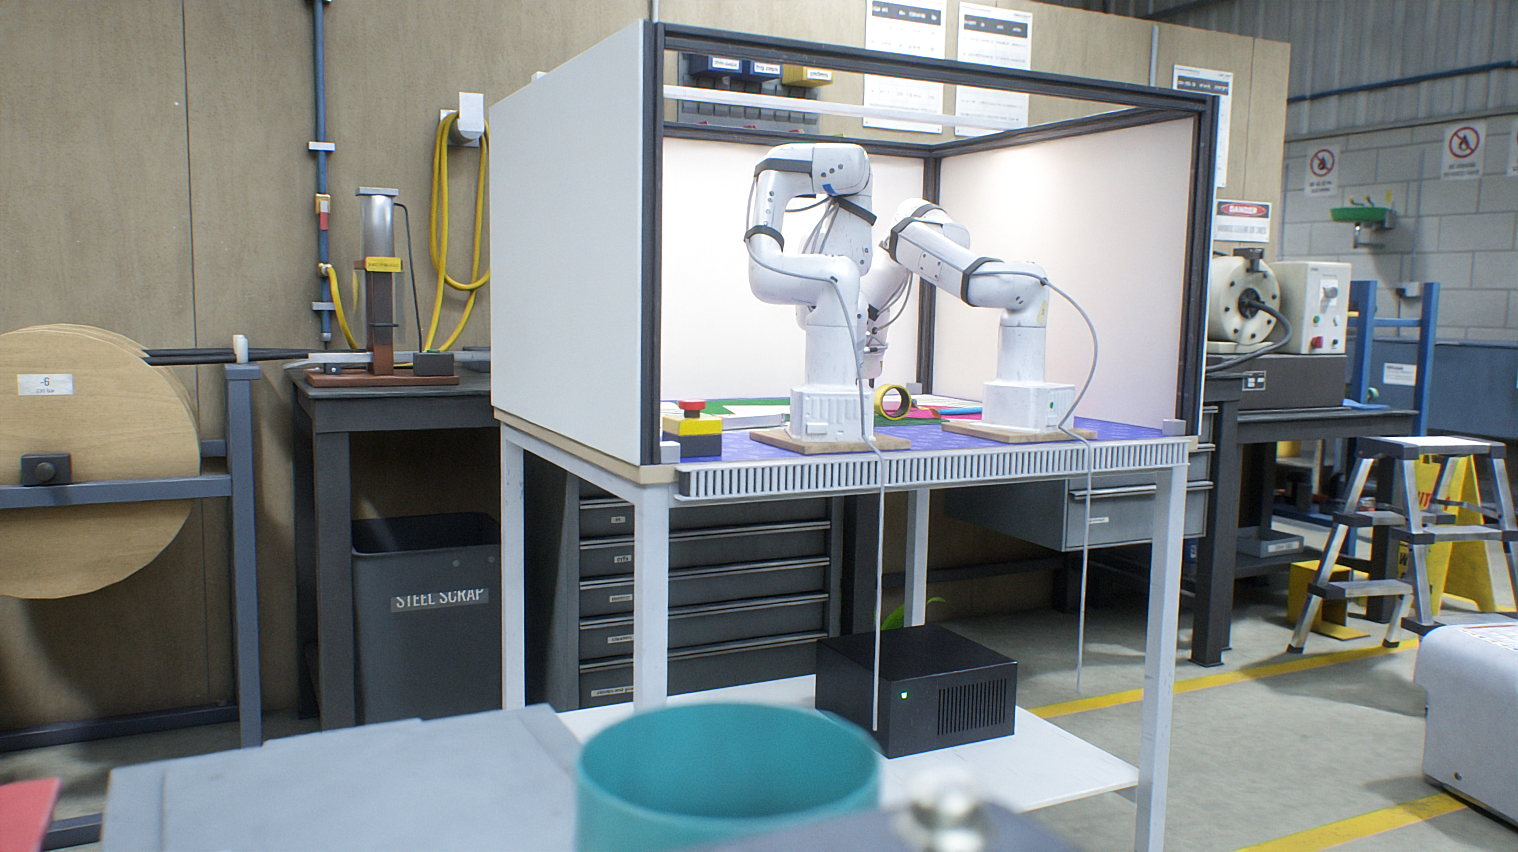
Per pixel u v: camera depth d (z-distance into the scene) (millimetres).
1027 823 446
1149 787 2069
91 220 2667
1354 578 4603
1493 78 5850
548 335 1892
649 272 1517
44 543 2205
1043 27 3808
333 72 2861
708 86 3299
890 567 3779
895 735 2160
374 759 958
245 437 2291
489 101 3038
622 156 1539
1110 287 2180
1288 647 3616
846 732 610
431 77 2966
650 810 635
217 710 2862
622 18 3172
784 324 2555
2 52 2555
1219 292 3666
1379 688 3294
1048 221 2332
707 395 2490
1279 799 2547
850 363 1746
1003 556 3986
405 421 2321
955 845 372
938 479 1726
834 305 1722
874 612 3129
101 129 2655
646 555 1565
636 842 505
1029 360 1900
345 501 2293
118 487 2202
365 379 2390
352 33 2870
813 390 1729
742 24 3332
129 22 2656
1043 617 3957
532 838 826
